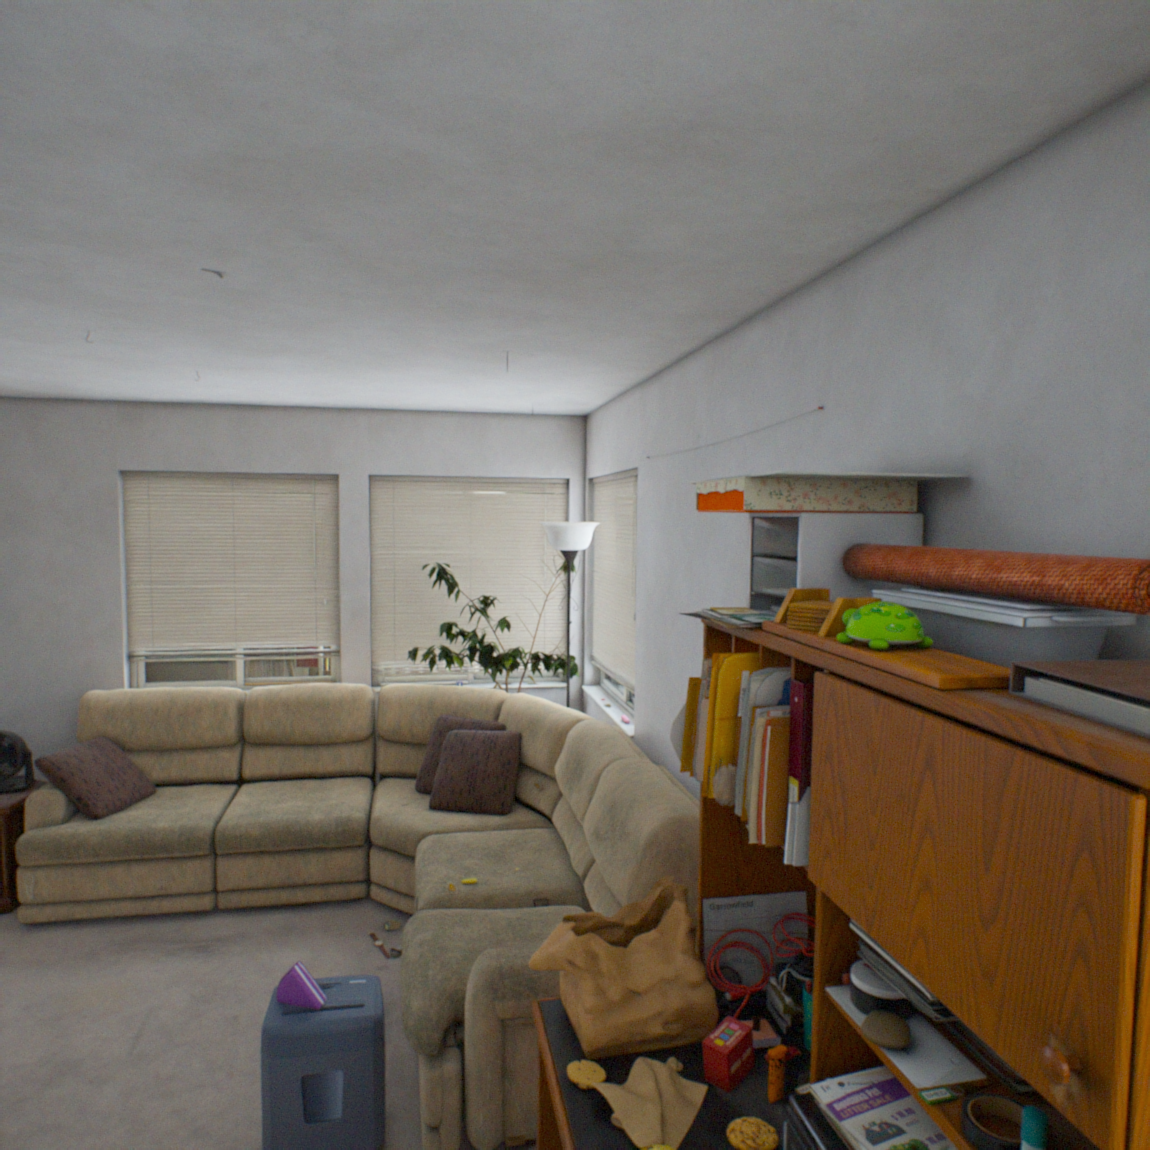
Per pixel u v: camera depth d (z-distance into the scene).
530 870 3.340
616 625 4.416
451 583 4.654
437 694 4.491
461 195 1.579
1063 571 1.098
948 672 1.053
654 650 3.564
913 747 1.058
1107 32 1.034
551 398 4.270
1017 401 1.402
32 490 4.465
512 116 1.265
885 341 1.796
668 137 1.330
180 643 4.707
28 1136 2.482
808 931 1.977
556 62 1.114
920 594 1.379
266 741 4.425
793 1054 1.695
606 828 2.794
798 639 1.424
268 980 3.325
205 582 4.700
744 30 1.037
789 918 1.940
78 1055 2.855
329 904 3.979
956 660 1.144
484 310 2.458
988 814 0.919
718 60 1.105
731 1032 1.632
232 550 4.710
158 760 4.317
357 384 3.872
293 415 4.677
